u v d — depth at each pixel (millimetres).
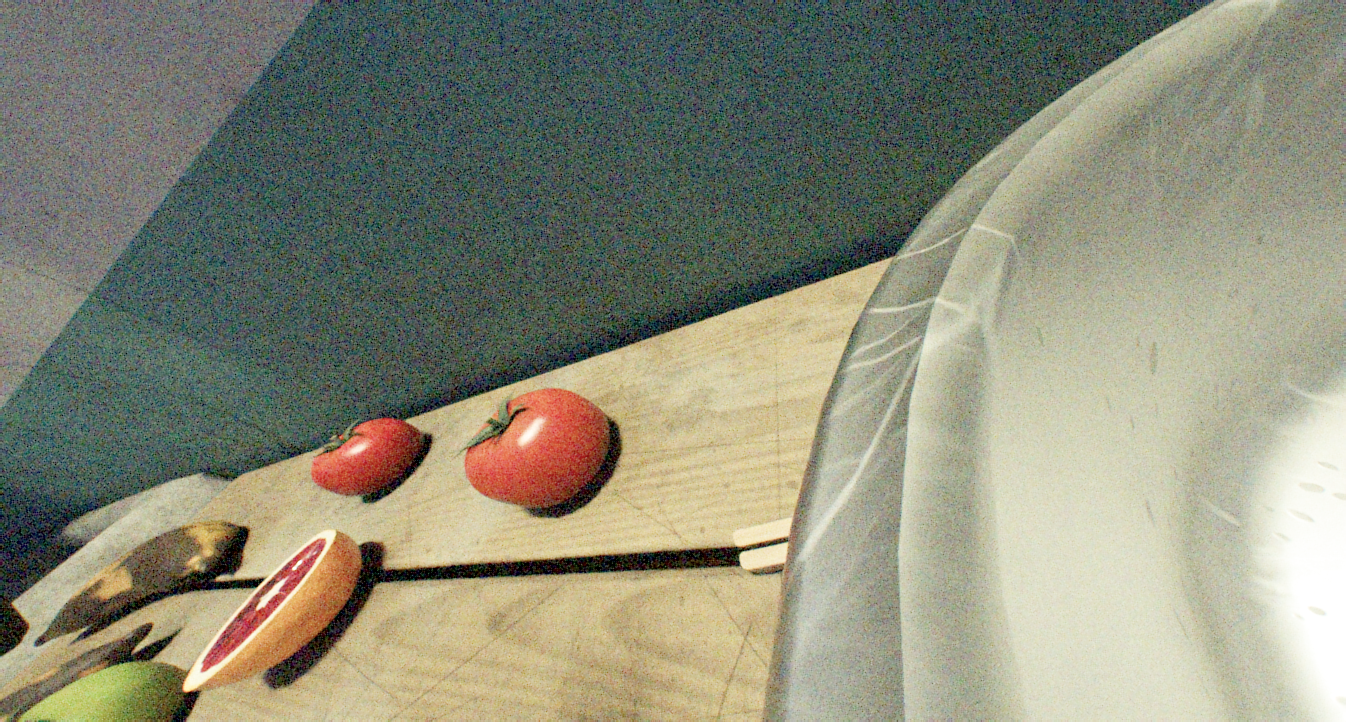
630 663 102
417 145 163
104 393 352
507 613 132
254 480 433
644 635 105
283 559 246
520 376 310
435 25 130
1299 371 78
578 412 155
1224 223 61
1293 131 58
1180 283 61
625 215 187
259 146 165
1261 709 54
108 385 340
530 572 270
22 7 129
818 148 159
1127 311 55
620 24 128
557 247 204
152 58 140
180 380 329
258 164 171
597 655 107
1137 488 53
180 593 285
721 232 194
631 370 219
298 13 128
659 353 218
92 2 127
